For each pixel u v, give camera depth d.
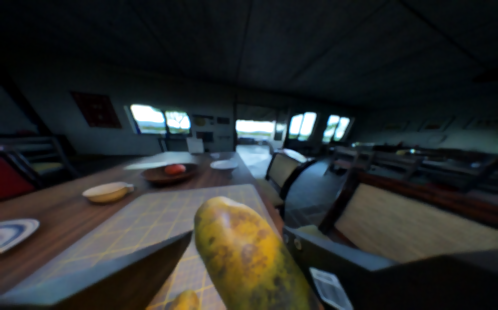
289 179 0.656
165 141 2.798
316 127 4.032
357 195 0.390
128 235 0.226
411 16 1.011
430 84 2.163
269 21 1.121
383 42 1.293
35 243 0.204
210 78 2.379
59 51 1.750
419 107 3.348
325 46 1.392
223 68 1.983
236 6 1.003
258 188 0.455
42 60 1.822
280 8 1.001
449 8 0.937
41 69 1.858
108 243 0.208
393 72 1.846
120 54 1.746
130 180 0.467
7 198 0.523
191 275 0.168
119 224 0.250
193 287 0.155
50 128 2.199
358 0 0.914
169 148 2.977
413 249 0.267
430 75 1.876
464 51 1.360
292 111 3.478
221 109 2.893
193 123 2.862
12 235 0.204
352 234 0.378
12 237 0.200
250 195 0.395
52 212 0.277
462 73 1.780
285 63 1.759
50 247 0.199
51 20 1.231
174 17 1.129
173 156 0.929
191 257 0.192
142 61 1.899
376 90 2.543
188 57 1.734
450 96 2.660
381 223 0.322
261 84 2.539
